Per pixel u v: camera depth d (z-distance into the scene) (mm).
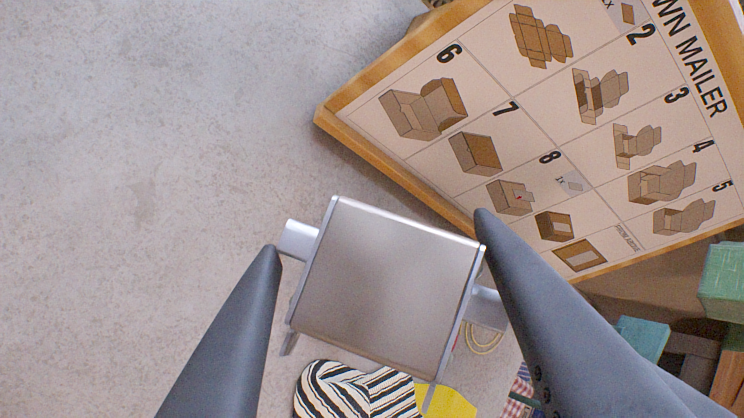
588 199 507
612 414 84
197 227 412
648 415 81
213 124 417
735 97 371
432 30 372
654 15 328
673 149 432
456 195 530
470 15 356
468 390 606
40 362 343
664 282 1313
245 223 436
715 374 1206
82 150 359
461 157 482
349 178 495
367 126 464
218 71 417
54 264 349
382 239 148
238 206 432
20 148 333
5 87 325
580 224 545
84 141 359
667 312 1554
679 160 442
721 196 473
